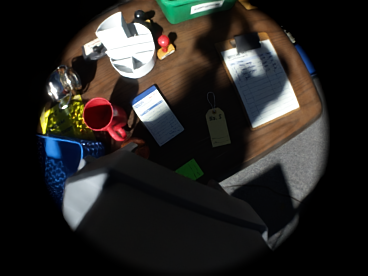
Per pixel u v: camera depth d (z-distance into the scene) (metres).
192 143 0.402
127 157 0.063
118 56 0.366
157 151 0.397
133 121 0.394
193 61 0.404
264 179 1.175
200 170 0.402
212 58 0.407
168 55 0.401
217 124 0.406
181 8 0.336
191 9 0.354
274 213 1.180
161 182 0.058
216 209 0.059
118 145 0.392
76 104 0.385
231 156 0.408
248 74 0.408
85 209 0.050
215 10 0.395
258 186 1.172
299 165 1.196
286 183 1.186
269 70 0.412
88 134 0.387
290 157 1.191
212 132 0.405
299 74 0.424
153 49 0.369
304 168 1.200
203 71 0.406
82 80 0.387
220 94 0.408
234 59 0.407
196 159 0.403
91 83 0.388
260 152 0.413
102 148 0.372
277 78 0.414
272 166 1.180
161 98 0.388
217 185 0.131
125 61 0.370
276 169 1.182
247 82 0.408
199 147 0.403
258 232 0.060
